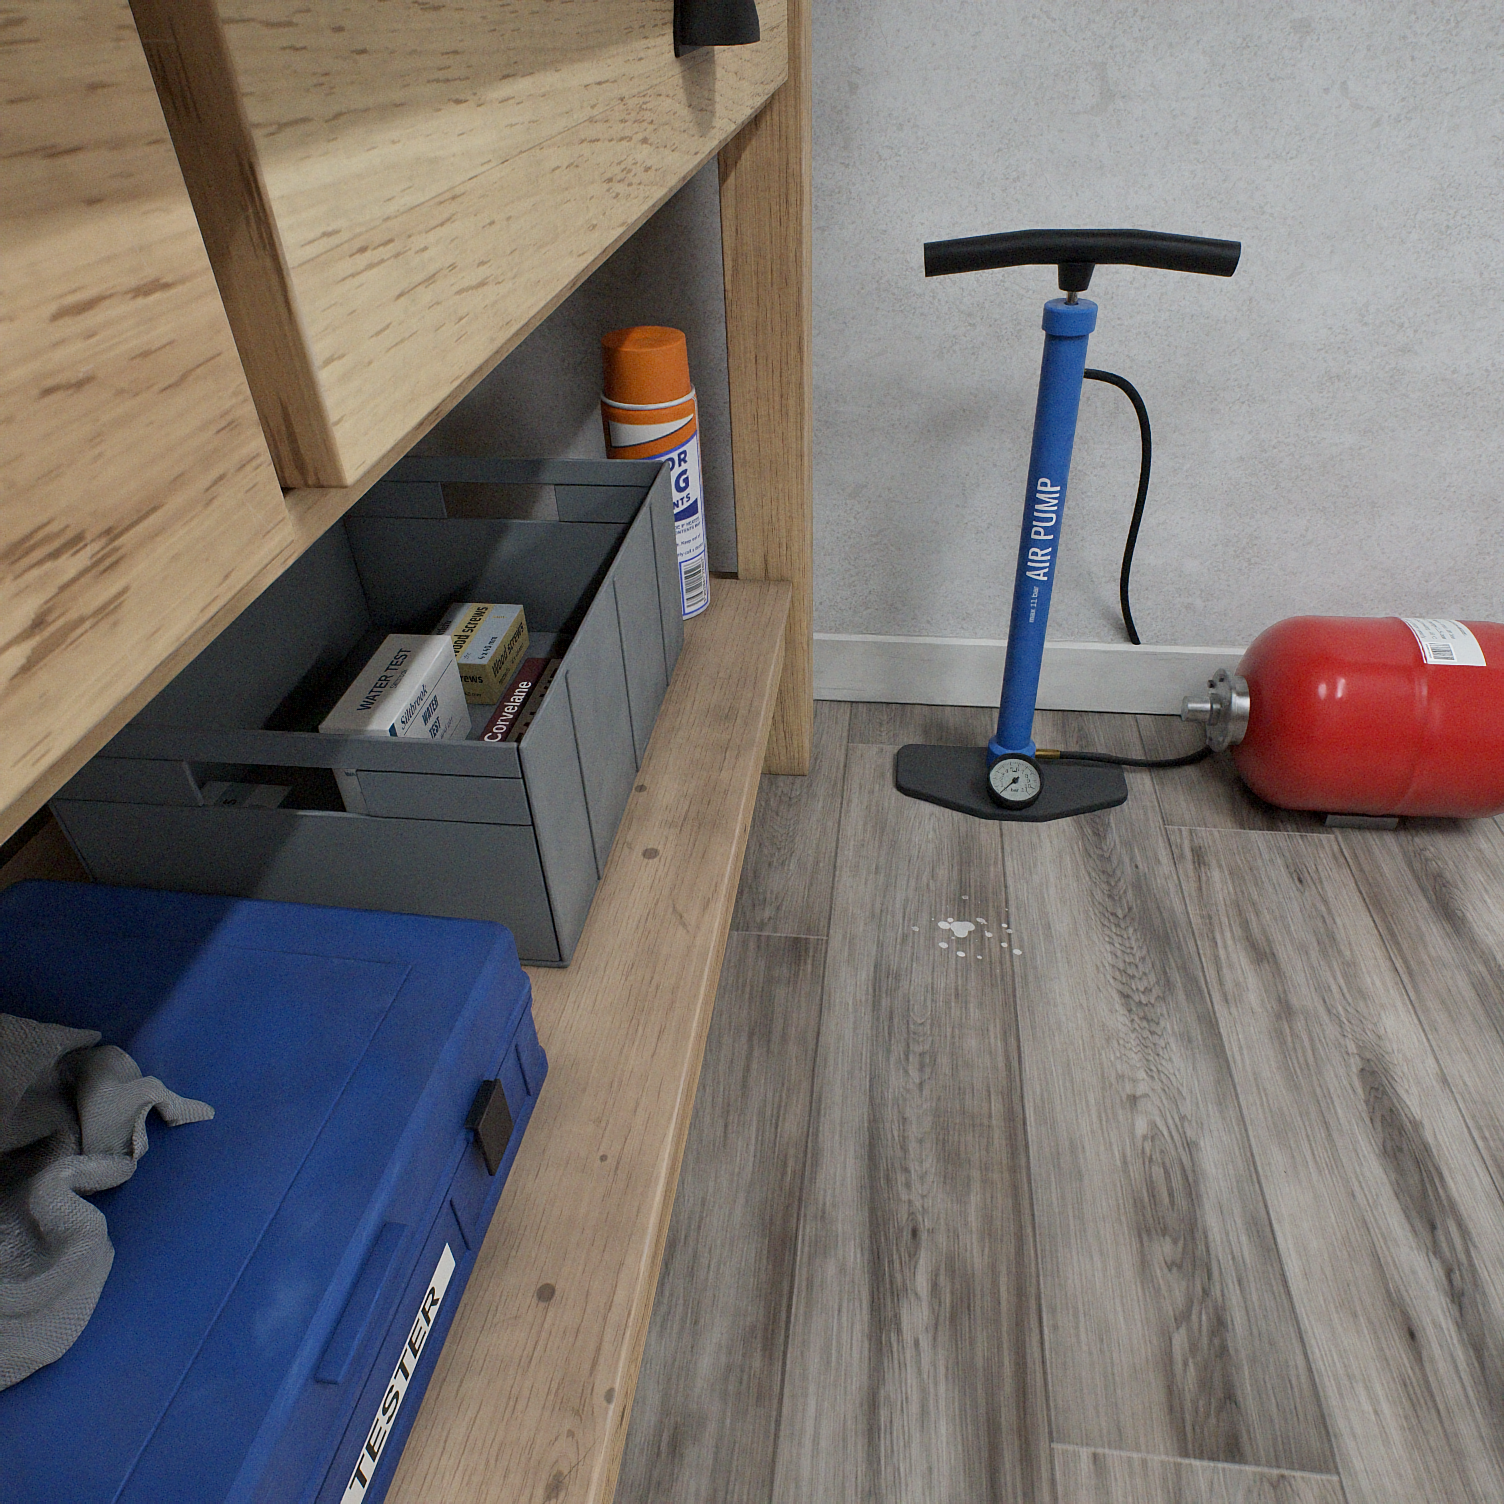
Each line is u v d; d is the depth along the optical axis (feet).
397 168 0.686
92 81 0.430
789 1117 2.834
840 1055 2.989
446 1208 1.571
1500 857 3.555
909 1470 2.170
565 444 3.896
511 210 0.883
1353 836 3.657
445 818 1.974
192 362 0.499
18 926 1.814
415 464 2.966
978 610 4.101
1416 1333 2.355
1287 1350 2.334
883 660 4.242
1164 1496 2.121
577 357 3.703
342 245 0.624
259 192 0.552
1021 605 3.514
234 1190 1.405
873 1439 2.216
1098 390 3.566
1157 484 3.731
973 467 3.771
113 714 0.524
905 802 3.866
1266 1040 2.991
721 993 3.178
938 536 3.940
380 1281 1.335
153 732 1.931
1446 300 3.288
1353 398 3.488
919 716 4.296
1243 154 3.124
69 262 0.423
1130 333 3.449
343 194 0.623
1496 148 3.045
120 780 2.013
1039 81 3.076
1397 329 3.352
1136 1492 2.128
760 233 2.907
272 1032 1.612
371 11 0.644
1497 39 2.900
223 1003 1.660
